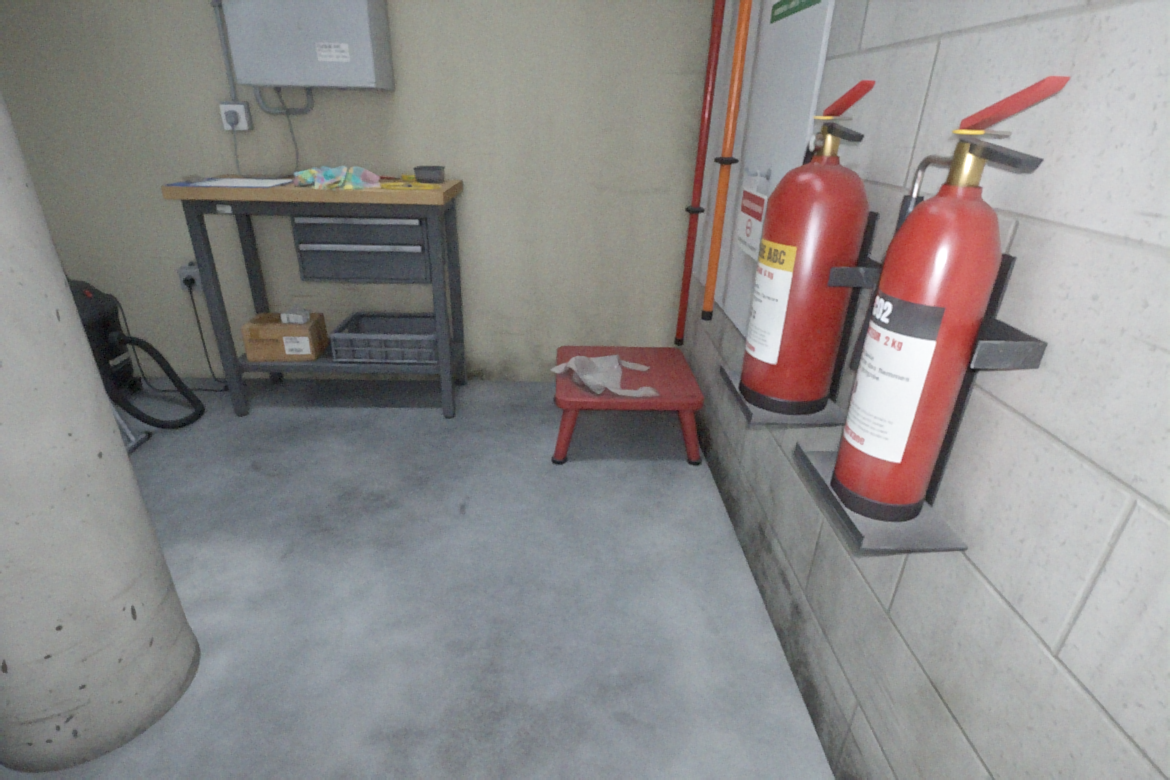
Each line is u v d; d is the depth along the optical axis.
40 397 0.875
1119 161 0.537
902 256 0.663
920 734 0.825
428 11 2.033
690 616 1.425
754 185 1.444
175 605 1.197
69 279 2.389
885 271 0.696
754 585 1.525
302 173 1.926
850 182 0.898
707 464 2.051
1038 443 0.627
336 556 1.583
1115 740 0.534
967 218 0.622
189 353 2.540
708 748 1.127
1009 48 0.673
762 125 1.482
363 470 1.961
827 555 1.123
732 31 1.756
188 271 2.336
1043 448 0.621
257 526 1.686
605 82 2.143
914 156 0.856
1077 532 0.578
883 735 0.920
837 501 0.782
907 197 0.731
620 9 2.047
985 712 0.700
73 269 2.372
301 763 1.080
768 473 1.448
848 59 1.059
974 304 0.647
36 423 0.875
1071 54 0.589
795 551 1.276
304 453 2.047
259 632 1.347
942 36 0.794
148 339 2.508
